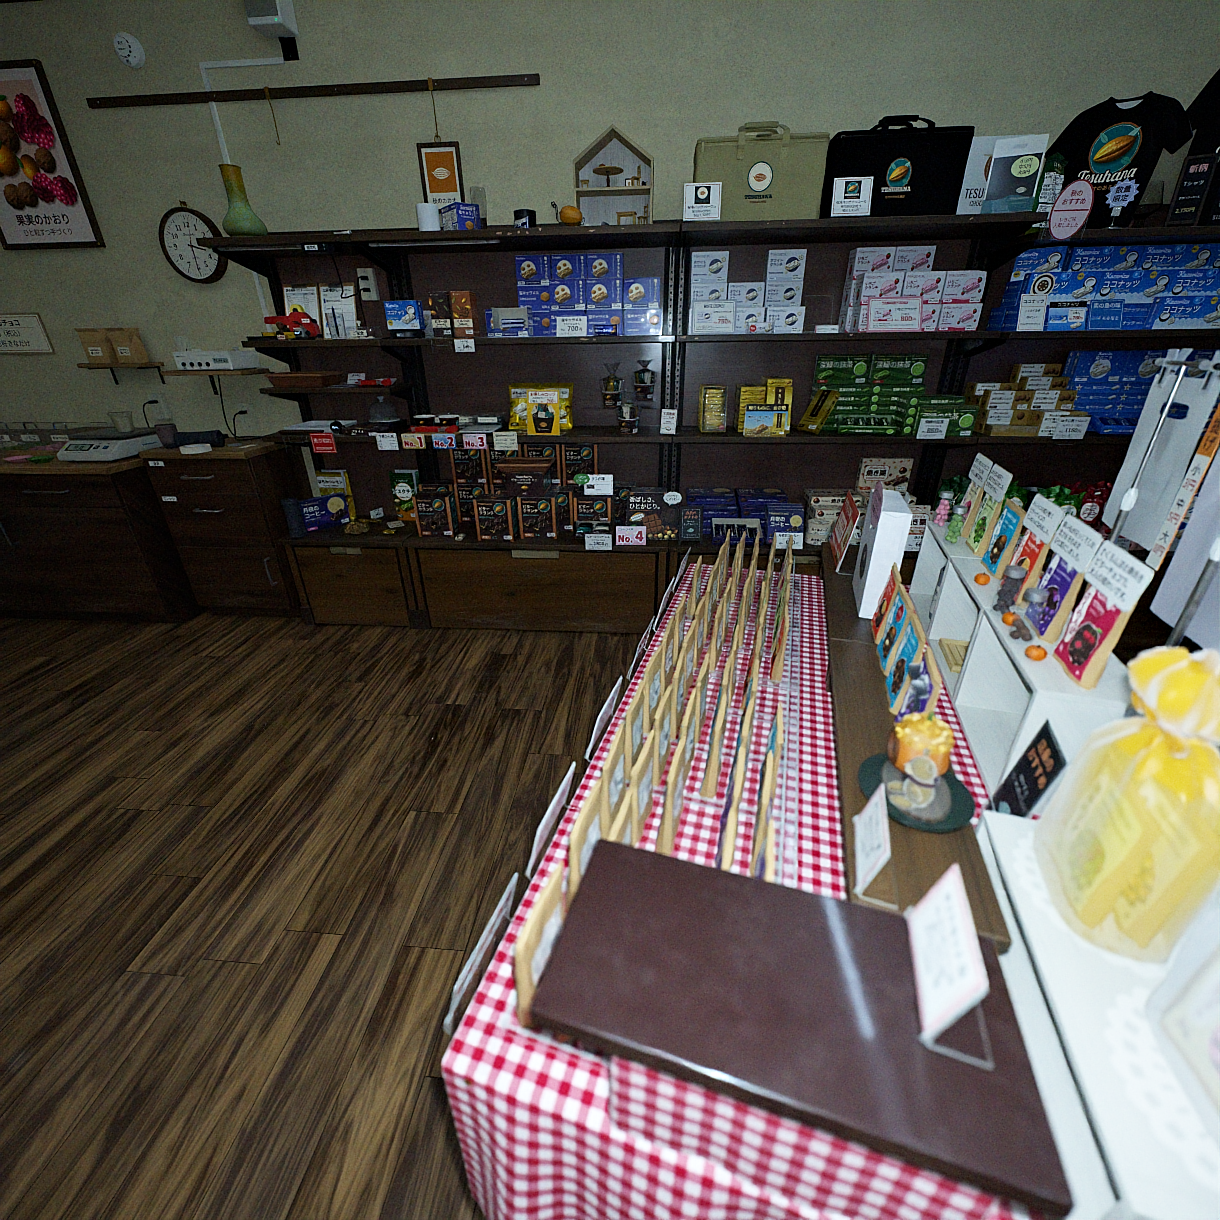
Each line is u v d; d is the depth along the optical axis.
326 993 1.198
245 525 2.554
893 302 2.058
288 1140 0.978
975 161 1.906
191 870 1.481
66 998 1.195
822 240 2.124
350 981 1.220
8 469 2.414
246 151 2.247
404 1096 1.033
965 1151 0.314
